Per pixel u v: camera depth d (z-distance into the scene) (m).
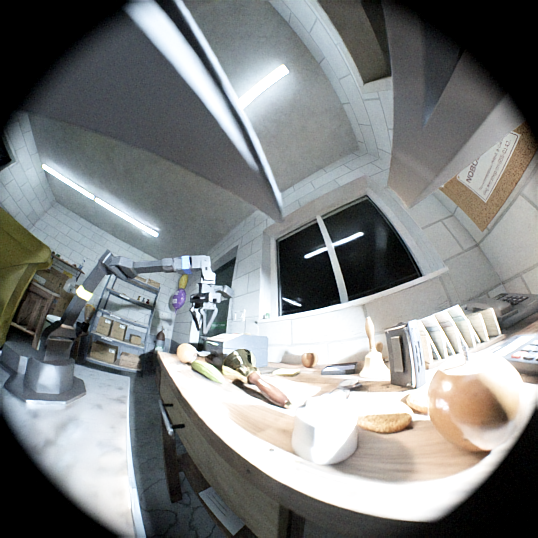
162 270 0.325
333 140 0.797
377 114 0.300
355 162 0.796
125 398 0.149
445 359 0.080
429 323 0.155
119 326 1.291
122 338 1.261
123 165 0.730
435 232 0.297
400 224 0.531
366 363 0.230
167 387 0.258
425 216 0.344
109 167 0.652
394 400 0.075
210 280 0.370
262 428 0.092
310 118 0.653
